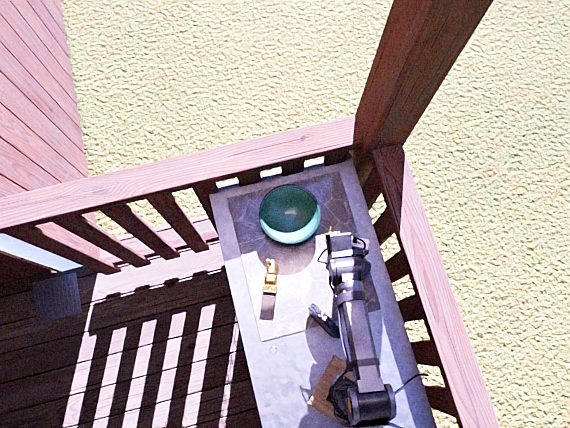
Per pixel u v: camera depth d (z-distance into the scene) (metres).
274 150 1.361
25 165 1.680
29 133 1.782
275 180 1.484
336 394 1.150
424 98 1.115
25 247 1.774
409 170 1.347
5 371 2.105
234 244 1.430
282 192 1.433
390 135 1.288
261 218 1.395
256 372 1.336
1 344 2.135
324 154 1.384
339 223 1.445
